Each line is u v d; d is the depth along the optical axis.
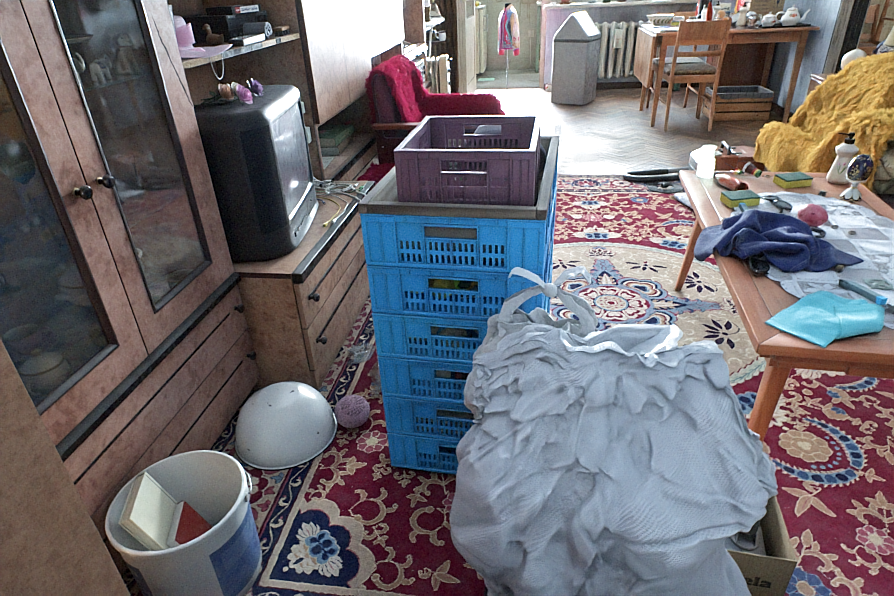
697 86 6.459
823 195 1.935
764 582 1.152
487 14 7.537
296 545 1.422
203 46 1.895
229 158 1.649
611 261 2.714
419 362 1.418
